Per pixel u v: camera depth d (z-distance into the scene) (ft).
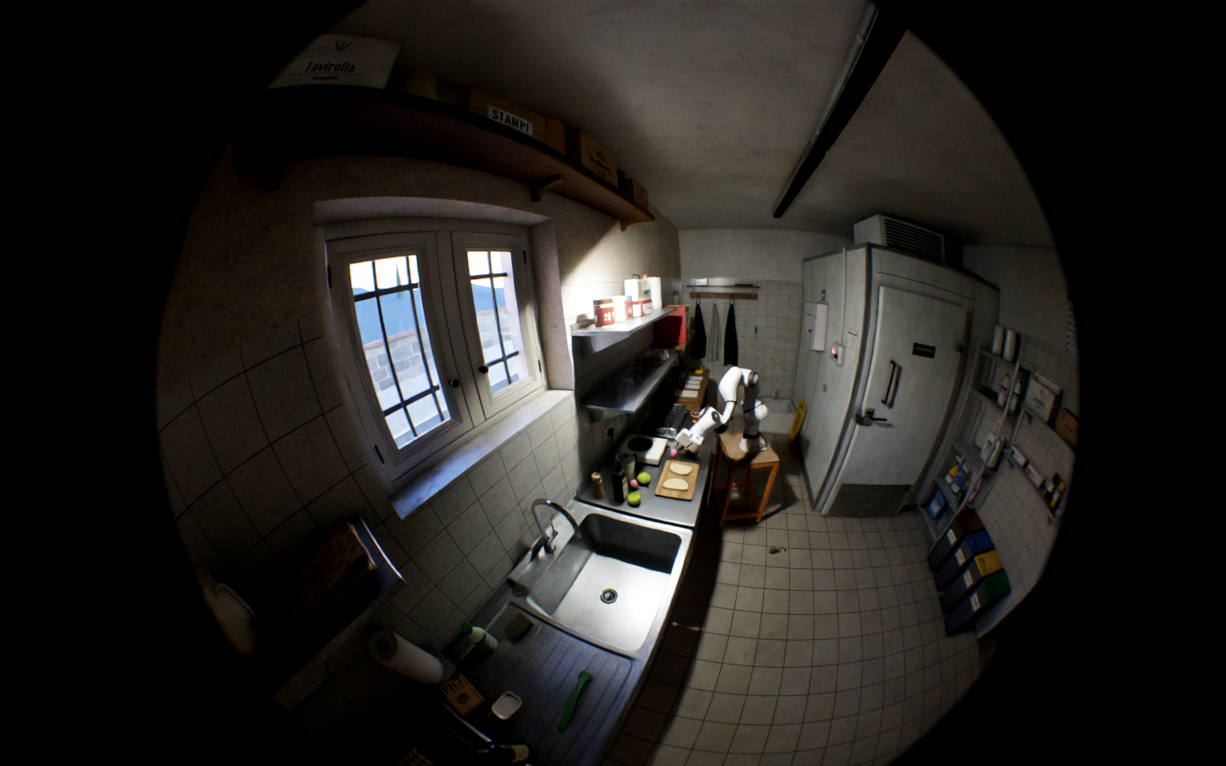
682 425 6.412
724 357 11.665
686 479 4.504
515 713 1.136
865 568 3.800
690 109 2.107
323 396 1.043
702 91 1.681
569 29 0.733
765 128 2.217
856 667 1.685
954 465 3.385
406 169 1.208
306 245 0.716
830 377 6.360
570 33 0.787
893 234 3.464
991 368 2.049
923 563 2.791
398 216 1.589
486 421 3.062
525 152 1.751
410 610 1.425
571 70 1.335
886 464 4.568
